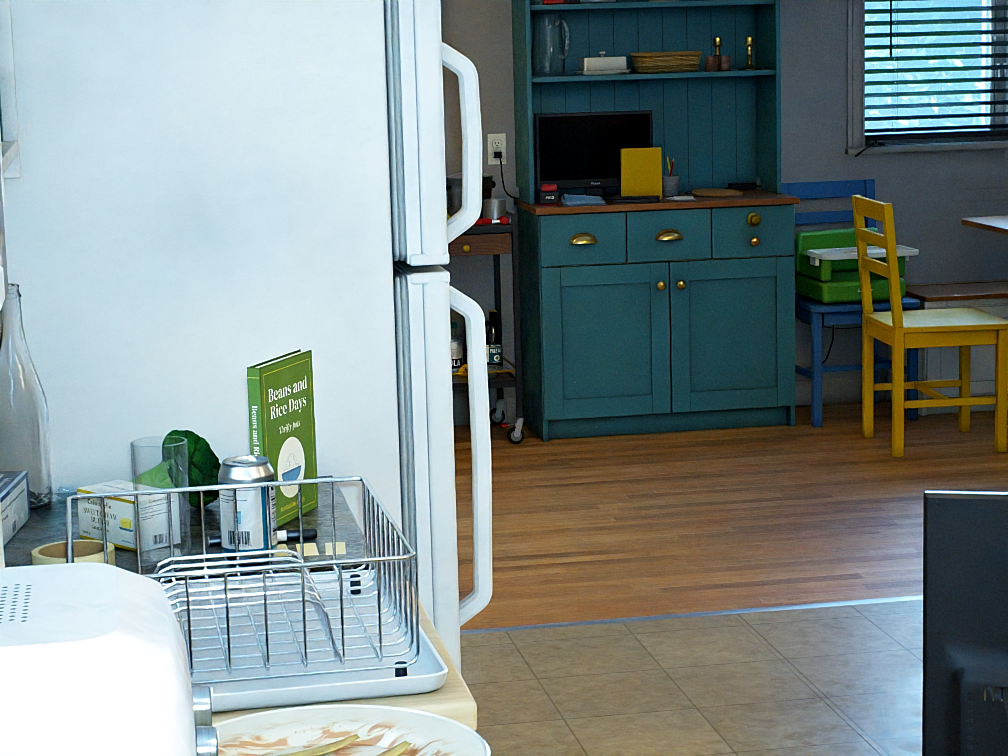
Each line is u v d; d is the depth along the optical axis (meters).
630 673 5.131
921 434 7.887
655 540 6.414
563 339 7.877
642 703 4.906
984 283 8.483
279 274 3.022
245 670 2.126
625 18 8.161
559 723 4.783
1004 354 7.475
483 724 4.790
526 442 7.934
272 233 3.011
